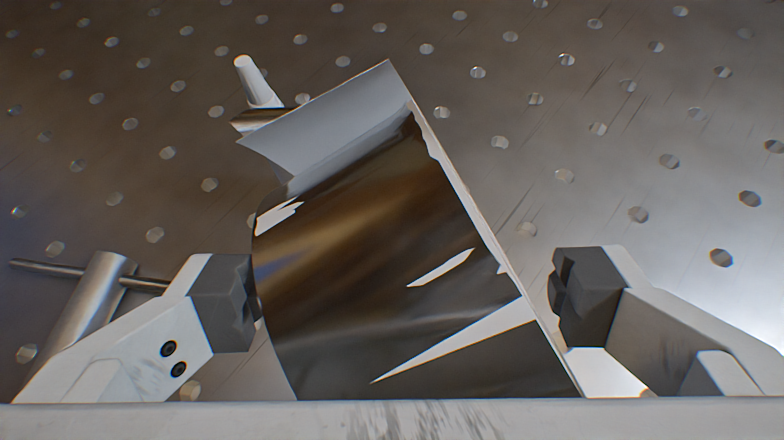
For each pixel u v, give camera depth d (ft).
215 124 1.105
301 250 0.304
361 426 0.173
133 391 0.245
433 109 1.068
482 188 0.949
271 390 0.786
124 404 0.190
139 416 0.182
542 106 1.043
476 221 0.263
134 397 0.246
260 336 0.835
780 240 0.837
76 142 1.117
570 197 0.920
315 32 1.241
